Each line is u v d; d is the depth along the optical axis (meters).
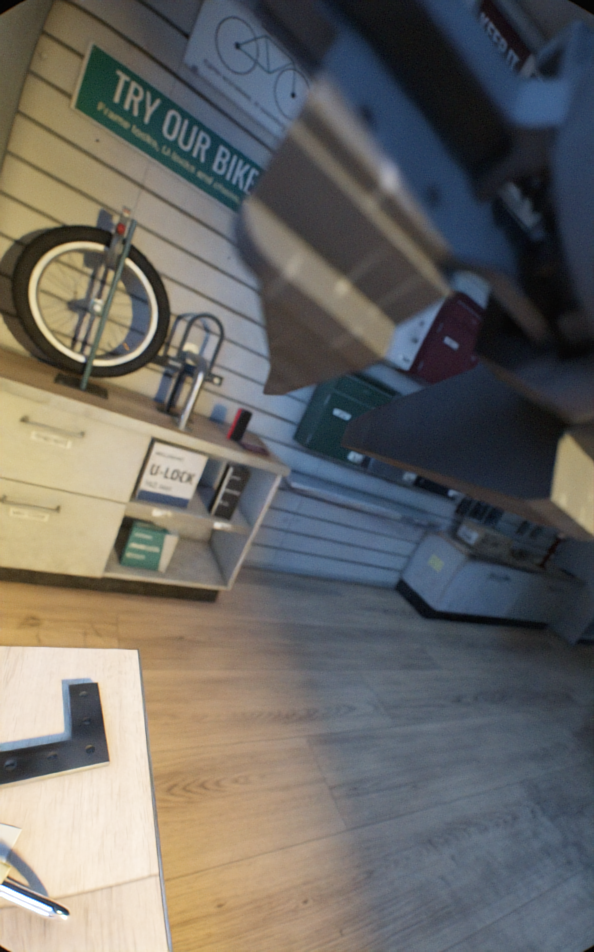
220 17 1.095
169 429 1.155
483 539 2.149
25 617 1.105
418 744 1.293
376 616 2.003
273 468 1.329
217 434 1.368
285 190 0.050
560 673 2.307
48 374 1.150
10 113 0.980
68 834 0.201
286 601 1.775
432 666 1.782
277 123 1.248
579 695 2.141
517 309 0.063
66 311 1.234
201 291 1.362
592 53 0.059
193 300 1.364
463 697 1.656
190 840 0.783
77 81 1.036
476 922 0.858
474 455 0.106
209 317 1.275
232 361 1.501
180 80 1.130
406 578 2.372
